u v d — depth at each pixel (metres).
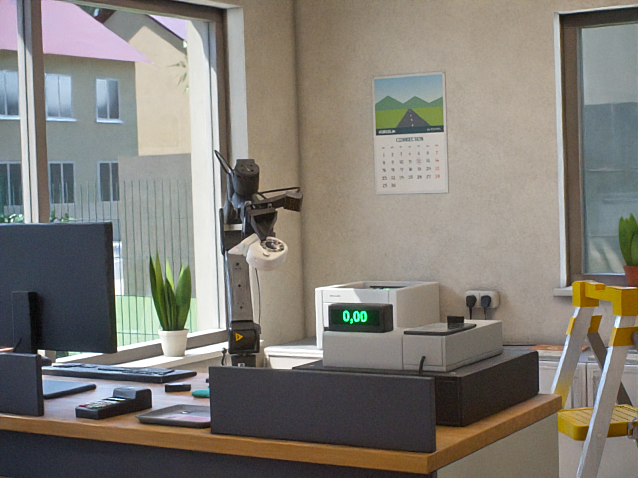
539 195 5.027
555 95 4.969
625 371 4.437
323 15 5.496
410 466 2.330
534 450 2.759
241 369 2.540
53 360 4.408
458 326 2.710
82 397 3.086
